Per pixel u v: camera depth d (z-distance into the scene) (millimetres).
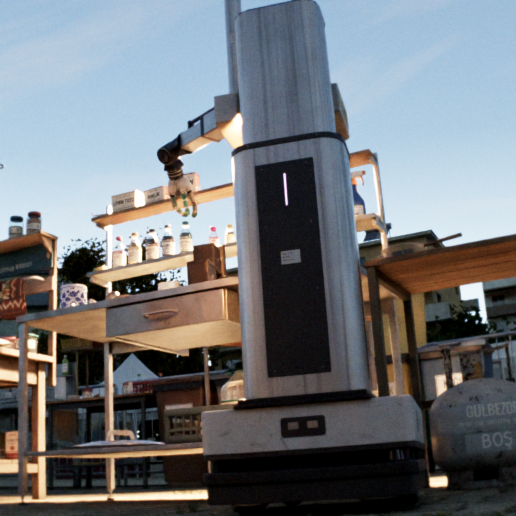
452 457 2199
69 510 2328
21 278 3832
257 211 1739
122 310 2815
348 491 1519
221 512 1961
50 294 3864
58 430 6599
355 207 3004
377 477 1510
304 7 1884
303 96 1811
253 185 1760
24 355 3007
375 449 1523
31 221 3927
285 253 1689
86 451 2752
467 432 2174
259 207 1738
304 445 1565
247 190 1763
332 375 1587
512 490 1892
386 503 1514
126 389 6212
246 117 1849
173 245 3414
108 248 3706
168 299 2727
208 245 2905
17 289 3833
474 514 1252
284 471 1561
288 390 1605
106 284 3635
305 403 1579
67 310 2930
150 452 2828
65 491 5649
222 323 2705
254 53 1885
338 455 1581
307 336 1623
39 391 3651
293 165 1742
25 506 2681
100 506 2586
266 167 1760
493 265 2502
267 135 1811
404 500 1706
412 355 2762
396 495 1490
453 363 4915
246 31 1912
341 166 1741
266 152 1773
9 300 3841
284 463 1609
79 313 2925
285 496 1553
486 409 2167
